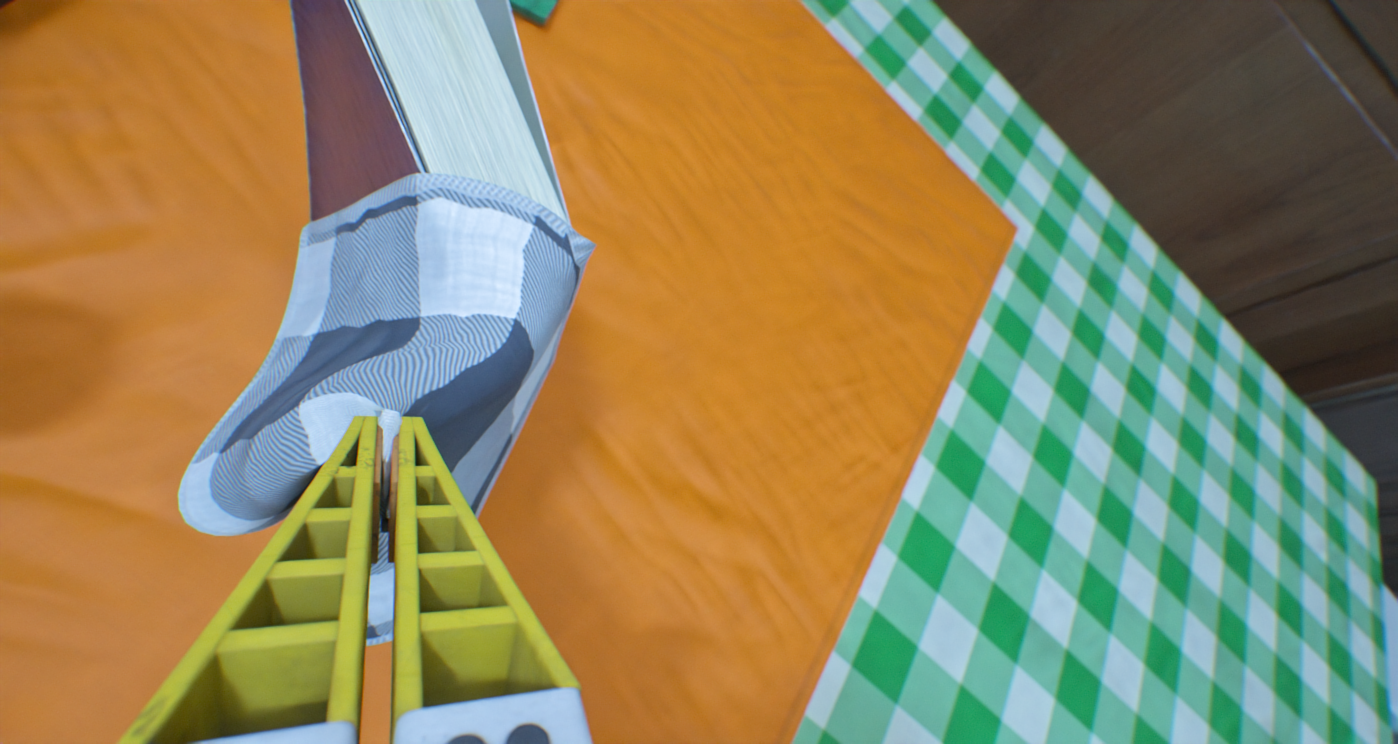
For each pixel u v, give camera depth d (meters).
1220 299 0.875
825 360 0.426
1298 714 0.540
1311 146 0.713
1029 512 0.470
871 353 0.447
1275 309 0.842
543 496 0.315
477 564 0.087
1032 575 0.450
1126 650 0.470
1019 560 0.449
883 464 0.420
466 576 0.087
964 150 0.587
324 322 0.164
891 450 0.427
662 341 0.374
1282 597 0.587
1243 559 0.578
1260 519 0.614
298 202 0.307
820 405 0.412
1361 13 0.623
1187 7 0.688
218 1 0.320
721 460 0.366
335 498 0.099
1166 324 0.654
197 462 0.147
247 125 0.307
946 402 0.467
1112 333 0.601
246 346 0.278
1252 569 0.580
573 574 0.309
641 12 0.454
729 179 0.440
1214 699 0.497
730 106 0.464
